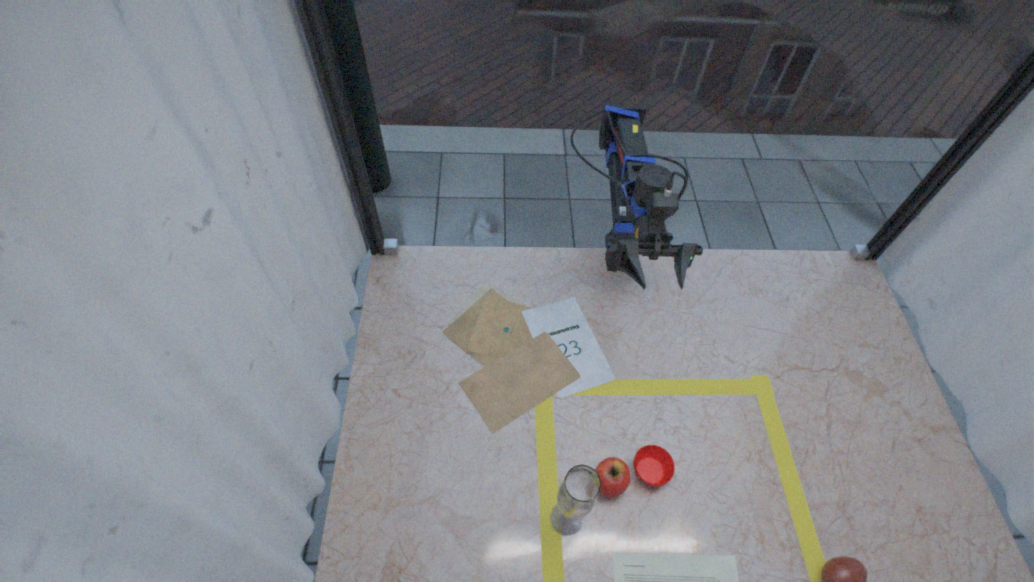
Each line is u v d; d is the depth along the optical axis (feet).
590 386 3.573
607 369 3.651
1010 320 3.266
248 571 2.193
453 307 3.860
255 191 2.259
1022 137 3.210
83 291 1.380
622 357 3.720
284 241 2.538
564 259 4.172
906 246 4.171
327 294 3.226
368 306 3.819
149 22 1.624
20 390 1.157
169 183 1.658
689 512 3.167
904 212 3.941
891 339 3.950
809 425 3.526
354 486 3.127
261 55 2.301
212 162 1.996
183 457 1.803
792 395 3.641
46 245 1.259
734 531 3.123
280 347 2.477
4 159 1.121
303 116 2.905
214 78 1.905
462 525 3.047
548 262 4.145
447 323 3.782
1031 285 3.117
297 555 2.844
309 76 2.874
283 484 2.711
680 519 3.141
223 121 1.987
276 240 2.491
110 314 1.475
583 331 3.809
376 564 2.908
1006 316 3.280
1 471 1.117
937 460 3.447
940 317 3.793
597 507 3.149
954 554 3.131
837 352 3.856
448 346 3.681
